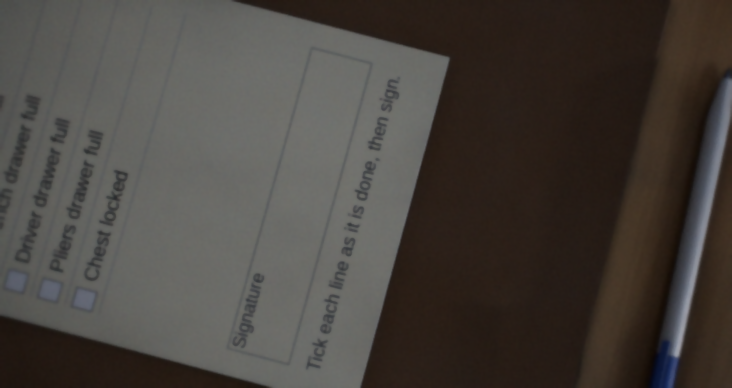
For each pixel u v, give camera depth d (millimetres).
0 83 779
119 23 782
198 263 770
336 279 769
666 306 769
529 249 772
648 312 772
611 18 784
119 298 768
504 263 771
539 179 776
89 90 779
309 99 778
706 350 770
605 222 774
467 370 766
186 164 775
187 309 768
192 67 780
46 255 770
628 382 769
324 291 769
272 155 776
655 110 783
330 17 784
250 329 767
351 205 773
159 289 769
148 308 768
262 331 767
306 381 764
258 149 776
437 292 770
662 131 781
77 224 772
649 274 774
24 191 774
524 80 781
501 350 767
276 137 777
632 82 781
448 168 776
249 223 772
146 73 780
